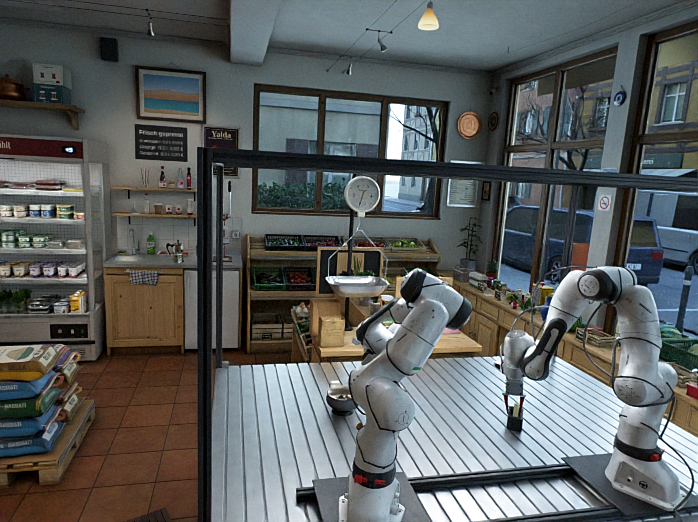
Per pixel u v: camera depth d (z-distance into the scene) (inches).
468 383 92.81
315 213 214.49
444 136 223.27
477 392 89.04
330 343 104.90
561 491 61.36
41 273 179.25
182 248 184.77
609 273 60.88
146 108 190.39
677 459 70.33
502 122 214.80
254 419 75.11
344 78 205.72
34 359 107.53
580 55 167.37
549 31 157.14
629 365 58.23
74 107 174.64
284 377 91.09
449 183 224.56
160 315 183.54
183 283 184.77
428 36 169.64
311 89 206.42
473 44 176.52
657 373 57.27
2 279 171.30
